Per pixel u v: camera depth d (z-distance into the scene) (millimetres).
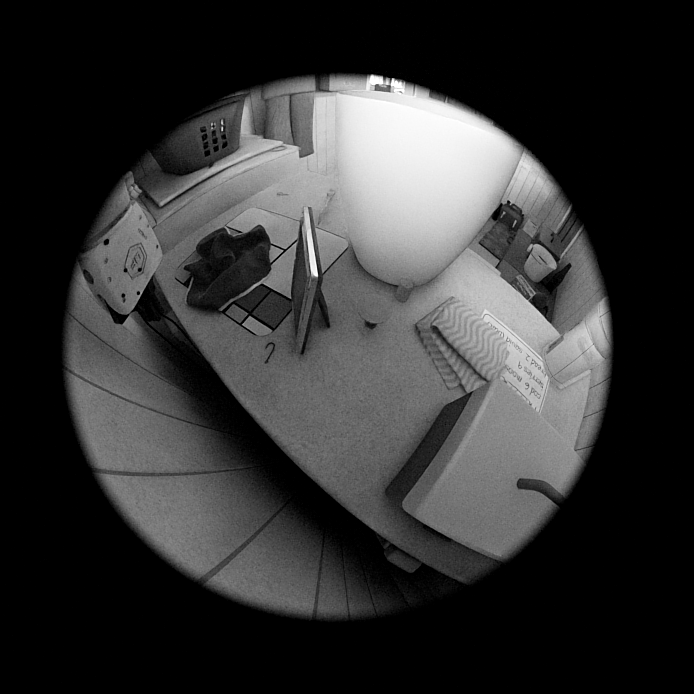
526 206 1674
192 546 110
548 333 390
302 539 280
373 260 365
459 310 374
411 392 342
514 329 390
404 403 335
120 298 176
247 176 589
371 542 537
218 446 354
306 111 935
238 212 519
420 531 256
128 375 230
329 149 1432
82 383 121
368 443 312
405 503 194
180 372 483
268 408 329
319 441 312
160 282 430
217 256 392
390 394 340
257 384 343
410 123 142
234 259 417
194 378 571
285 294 407
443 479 174
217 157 558
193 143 437
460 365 345
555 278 1007
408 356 365
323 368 355
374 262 369
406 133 153
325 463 300
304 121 1001
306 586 159
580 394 330
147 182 585
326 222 493
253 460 459
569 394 332
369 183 232
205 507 176
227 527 175
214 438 368
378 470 296
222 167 548
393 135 162
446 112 229
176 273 435
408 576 385
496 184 182
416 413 329
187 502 158
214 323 385
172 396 336
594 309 224
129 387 214
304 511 417
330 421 324
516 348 373
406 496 204
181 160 476
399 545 250
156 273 442
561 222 1350
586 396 327
